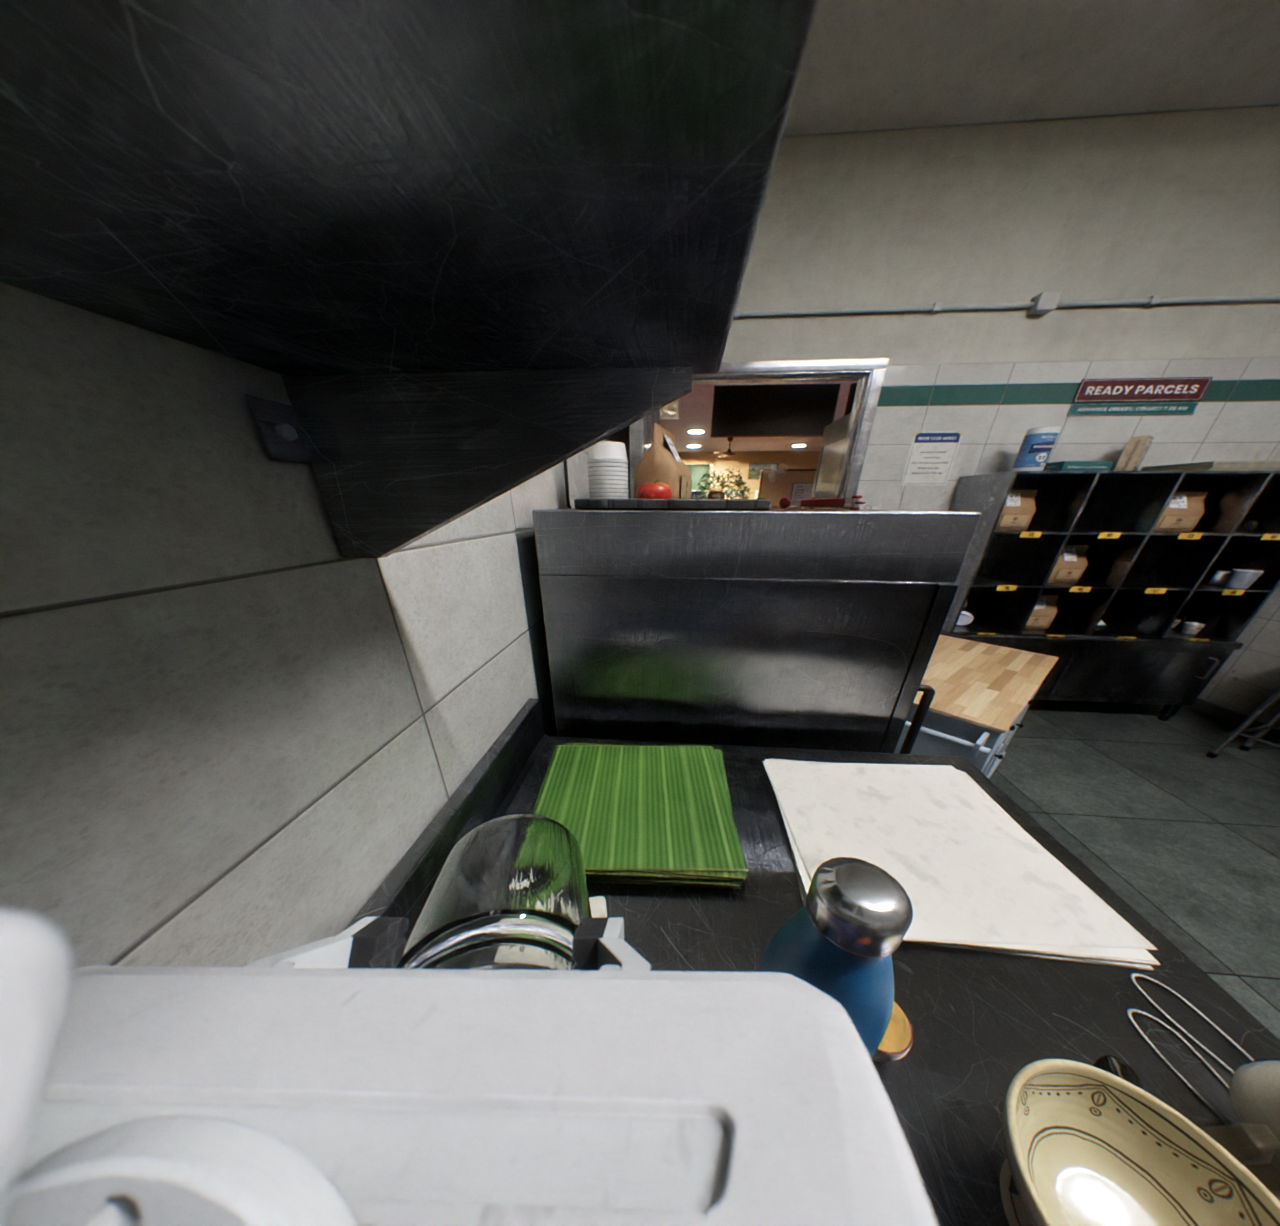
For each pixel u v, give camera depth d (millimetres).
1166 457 1891
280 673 255
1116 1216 216
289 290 145
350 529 282
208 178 95
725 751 677
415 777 396
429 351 203
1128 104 1399
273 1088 72
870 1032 209
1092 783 1662
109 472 175
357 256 125
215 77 73
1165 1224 213
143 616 188
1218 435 1837
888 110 1424
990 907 406
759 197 101
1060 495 1790
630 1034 82
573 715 740
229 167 92
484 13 63
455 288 143
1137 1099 232
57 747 164
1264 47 1224
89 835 174
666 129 82
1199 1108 278
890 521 542
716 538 572
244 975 104
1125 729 2066
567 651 678
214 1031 85
